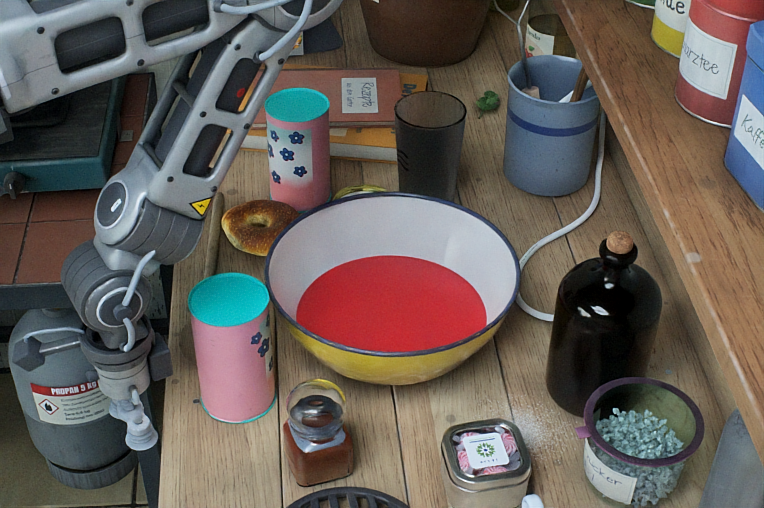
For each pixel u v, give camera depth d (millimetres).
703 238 792
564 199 1500
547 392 1225
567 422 1191
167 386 1223
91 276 995
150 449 1813
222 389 1152
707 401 1216
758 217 813
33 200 1737
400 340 1230
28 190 1712
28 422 2139
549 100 1534
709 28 868
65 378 2015
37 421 2100
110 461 2187
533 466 1143
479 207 1483
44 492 2219
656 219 837
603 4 1074
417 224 1333
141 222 969
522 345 1282
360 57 1786
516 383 1235
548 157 1458
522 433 1178
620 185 1527
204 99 936
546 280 1371
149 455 1822
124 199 972
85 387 2036
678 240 792
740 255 778
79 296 996
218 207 1456
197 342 1130
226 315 1110
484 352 1272
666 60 991
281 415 1194
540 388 1230
